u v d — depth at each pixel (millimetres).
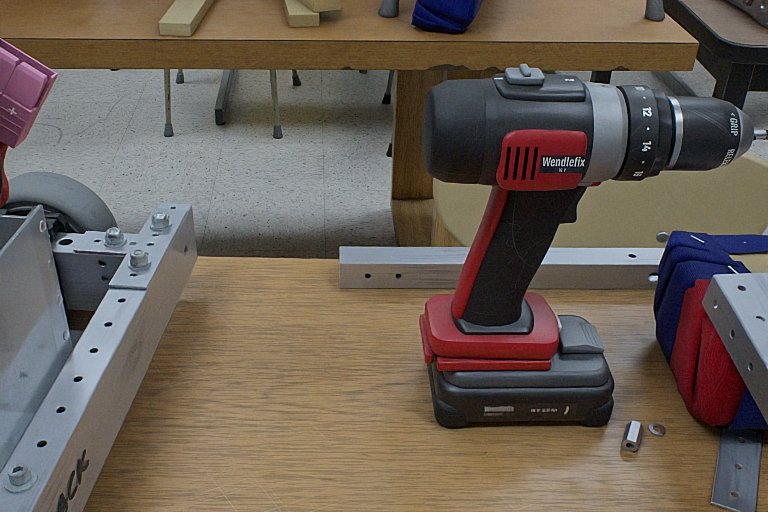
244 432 557
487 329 544
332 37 1201
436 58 1218
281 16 1273
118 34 1183
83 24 1214
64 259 595
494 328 544
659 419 579
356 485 522
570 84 471
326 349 630
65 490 443
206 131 2654
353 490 519
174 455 538
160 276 584
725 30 1286
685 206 849
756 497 521
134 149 2533
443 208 874
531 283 701
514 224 505
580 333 573
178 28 1178
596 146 466
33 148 2518
